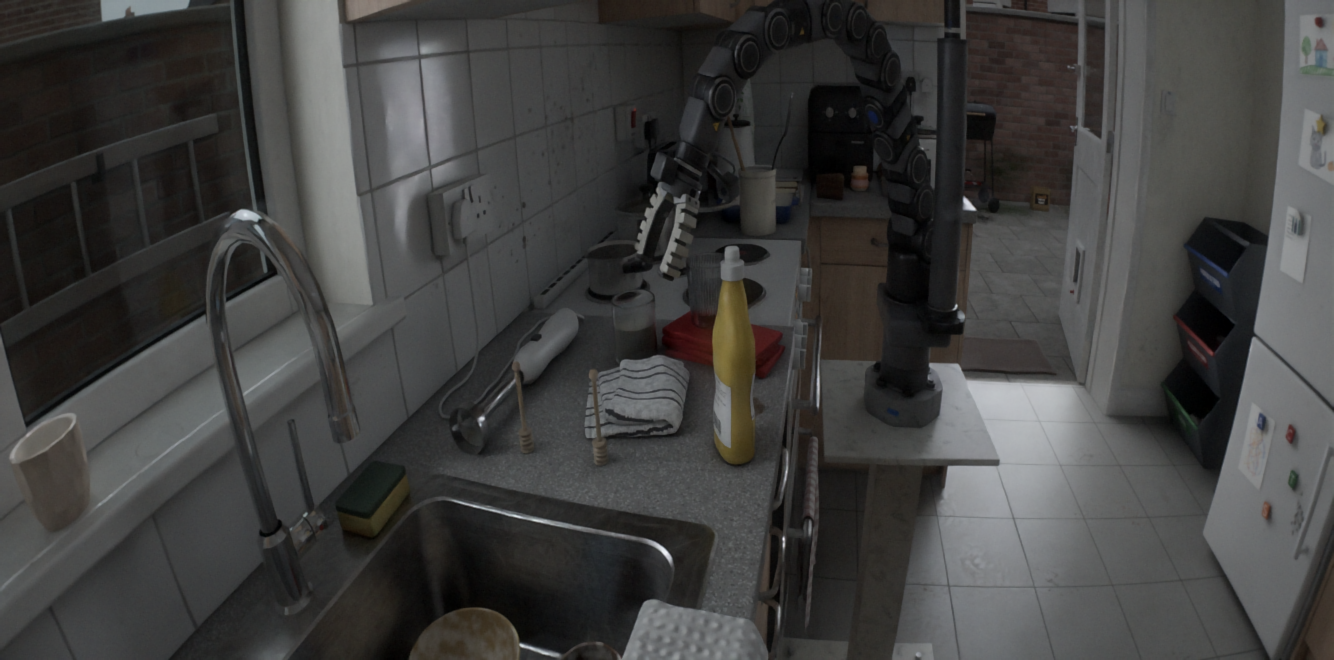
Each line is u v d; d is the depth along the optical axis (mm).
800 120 2484
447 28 962
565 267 1494
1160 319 2149
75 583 352
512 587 729
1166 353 2174
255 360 680
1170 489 1813
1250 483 1244
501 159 1172
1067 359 2869
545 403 934
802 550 1452
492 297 1165
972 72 5883
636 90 1989
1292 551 976
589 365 1040
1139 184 2037
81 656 346
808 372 2184
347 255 823
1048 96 5643
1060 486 2007
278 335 754
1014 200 6100
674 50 2460
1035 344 3048
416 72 891
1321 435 902
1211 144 1853
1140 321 2191
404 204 886
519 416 904
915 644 1534
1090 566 1624
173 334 618
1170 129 1923
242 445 491
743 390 728
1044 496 1980
